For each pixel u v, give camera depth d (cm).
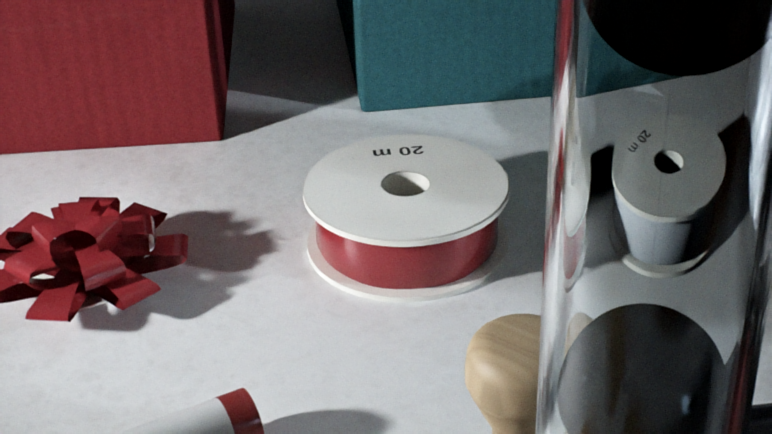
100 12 46.0
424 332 38.2
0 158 48.7
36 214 41.3
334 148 48.4
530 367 27.1
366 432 34.5
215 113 48.5
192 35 46.7
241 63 55.4
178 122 48.6
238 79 54.0
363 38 49.1
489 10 49.0
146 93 47.9
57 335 38.8
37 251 39.4
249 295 40.2
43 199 45.9
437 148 43.2
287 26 58.8
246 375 36.8
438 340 37.9
